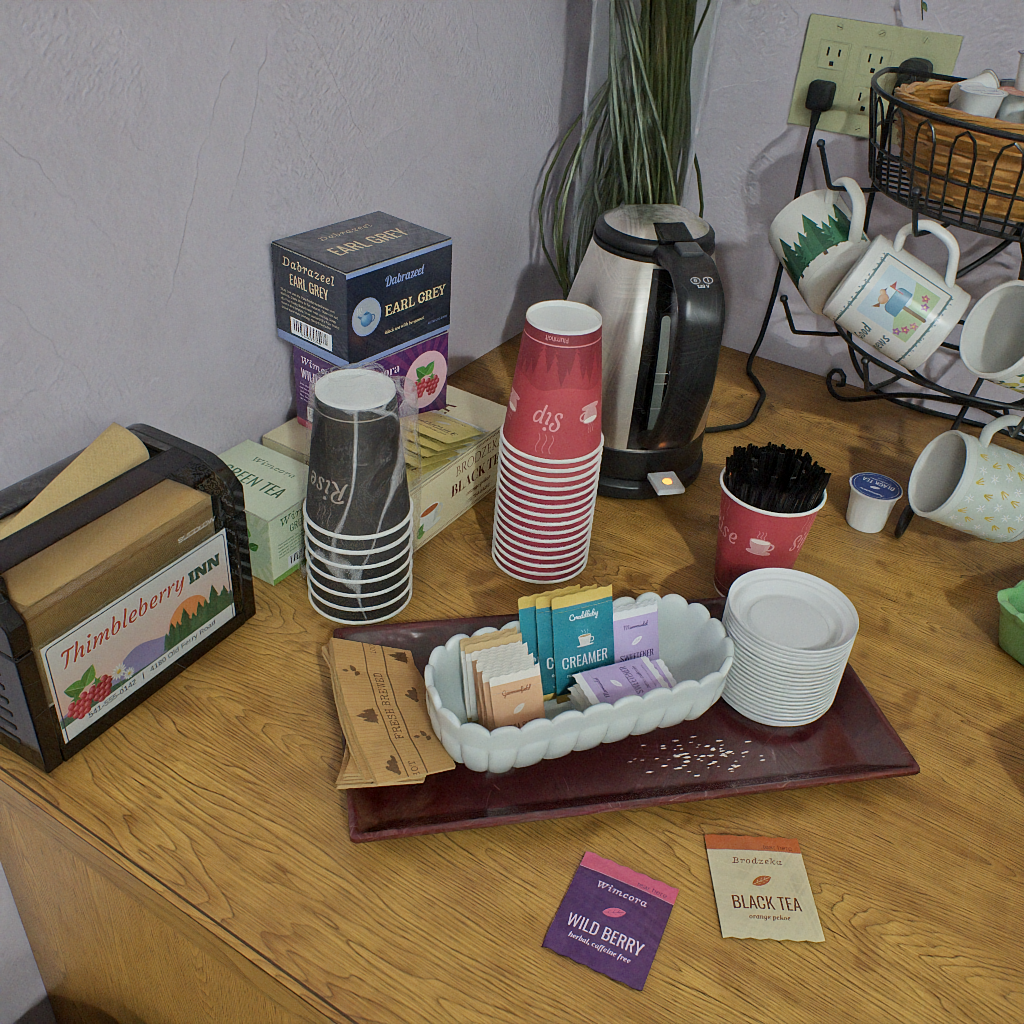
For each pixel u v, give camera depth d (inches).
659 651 31.24
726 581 34.93
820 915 25.26
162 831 25.98
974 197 34.06
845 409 47.86
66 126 26.74
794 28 44.11
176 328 32.44
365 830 25.51
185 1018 31.12
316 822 26.51
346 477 30.03
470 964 23.55
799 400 48.31
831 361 50.08
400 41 36.65
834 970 24.07
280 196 34.28
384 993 22.84
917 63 41.12
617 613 29.81
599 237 36.93
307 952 23.53
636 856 26.31
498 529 35.29
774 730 30.14
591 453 33.00
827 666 28.43
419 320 36.08
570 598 28.89
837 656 28.50
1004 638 33.63
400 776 26.09
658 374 37.04
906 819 27.94
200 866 25.21
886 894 25.90
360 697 27.73
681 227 35.76
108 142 27.96
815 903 25.54
